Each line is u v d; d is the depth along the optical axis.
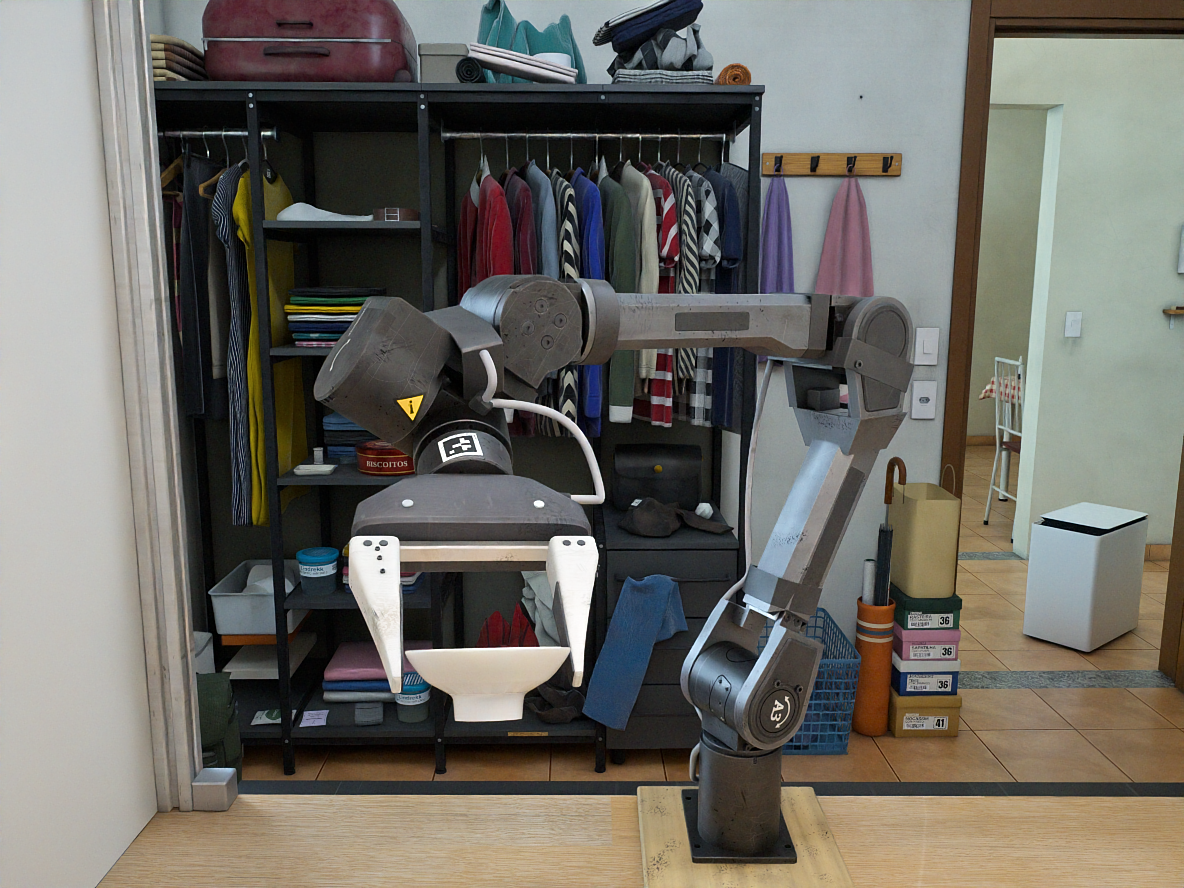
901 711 2.911
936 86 2.930
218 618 2.792
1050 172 4.517
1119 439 4.668
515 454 3.077
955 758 2.795
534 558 0.517
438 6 2.862
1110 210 4.481
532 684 0.427
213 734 2.429
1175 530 3.333
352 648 2.982
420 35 2.875
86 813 0.718
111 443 0.754
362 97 2.389
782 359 0.756
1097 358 4.598
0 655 0.613
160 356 0.771
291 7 2.417
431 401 0.564
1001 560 4.756
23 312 0.637
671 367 2.571
